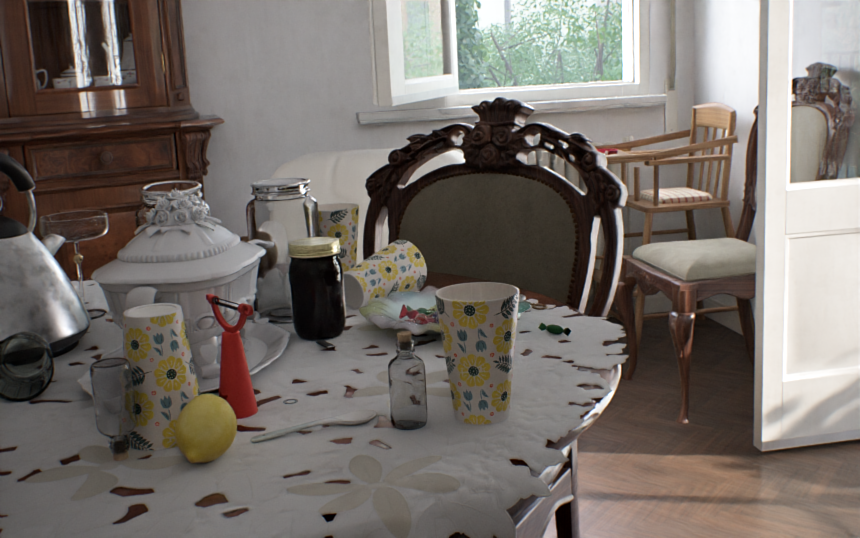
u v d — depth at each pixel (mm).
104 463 1033
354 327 1505
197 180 3774
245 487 957
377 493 914
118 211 3630
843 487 2708
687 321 3126
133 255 1240
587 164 1804
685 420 3214
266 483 964
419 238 1986
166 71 3681
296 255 1423
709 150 4314
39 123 3480
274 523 872
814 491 2693
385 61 3370
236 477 981
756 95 3892
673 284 3164
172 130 3679
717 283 3160
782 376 2902
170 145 3687
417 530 886
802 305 2876
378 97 3402
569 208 1836
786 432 2936
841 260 2873
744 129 4005
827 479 2762
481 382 1068
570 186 1839
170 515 906
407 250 1662
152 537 865
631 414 3320
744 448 2999
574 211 1833
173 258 1231
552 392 1177
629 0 4355
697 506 2641
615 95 4350
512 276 1873
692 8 4345
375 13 3348
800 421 2938
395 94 3426
